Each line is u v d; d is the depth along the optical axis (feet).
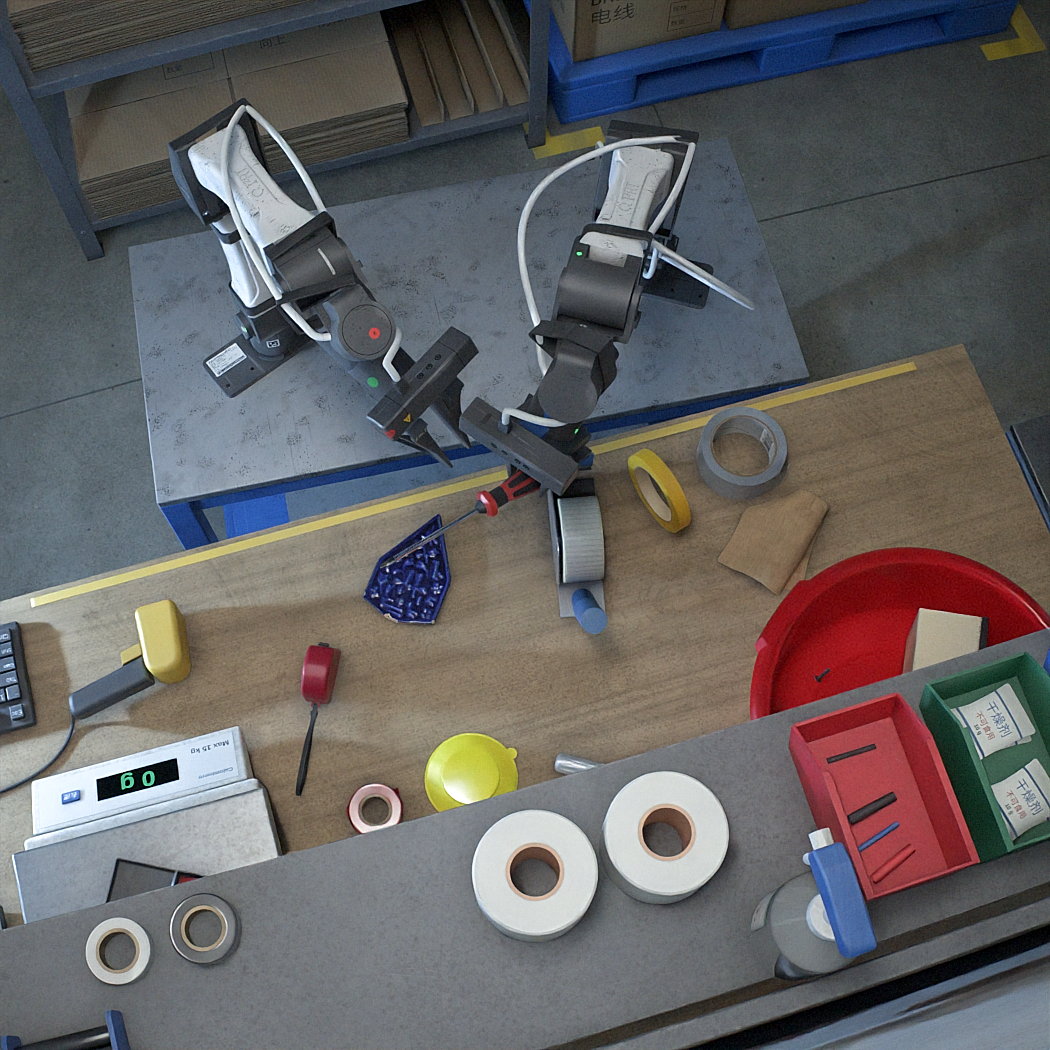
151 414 6.109
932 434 5.923
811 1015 6.321
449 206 6.506
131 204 8.978
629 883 3.593
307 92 8.815
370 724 5.465
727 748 3.930
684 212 6.488
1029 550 5.721
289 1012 3.663
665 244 5.825
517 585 5.678
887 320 9.131
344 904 3.773
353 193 9.525
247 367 6.156
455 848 3.830
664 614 5.628
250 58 8.926
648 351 6.210
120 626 5.619
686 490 5.830
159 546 8.560
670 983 3.688
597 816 3.861
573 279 4.405
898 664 5.529
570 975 3.699
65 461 8.780
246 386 6.133
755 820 3.853
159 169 8.718
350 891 3.786
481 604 5.648
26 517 8.637
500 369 6.180
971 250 9.340
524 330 6.253
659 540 5.747
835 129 9.721
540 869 3.807
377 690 5.517
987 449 5.895
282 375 6.176
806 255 9.321
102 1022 3.649
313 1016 3.659
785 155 9.633
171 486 5.979
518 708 5.487
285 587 5.680
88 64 7.742
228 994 3.680
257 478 5.990
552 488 4.469
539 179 6.561
